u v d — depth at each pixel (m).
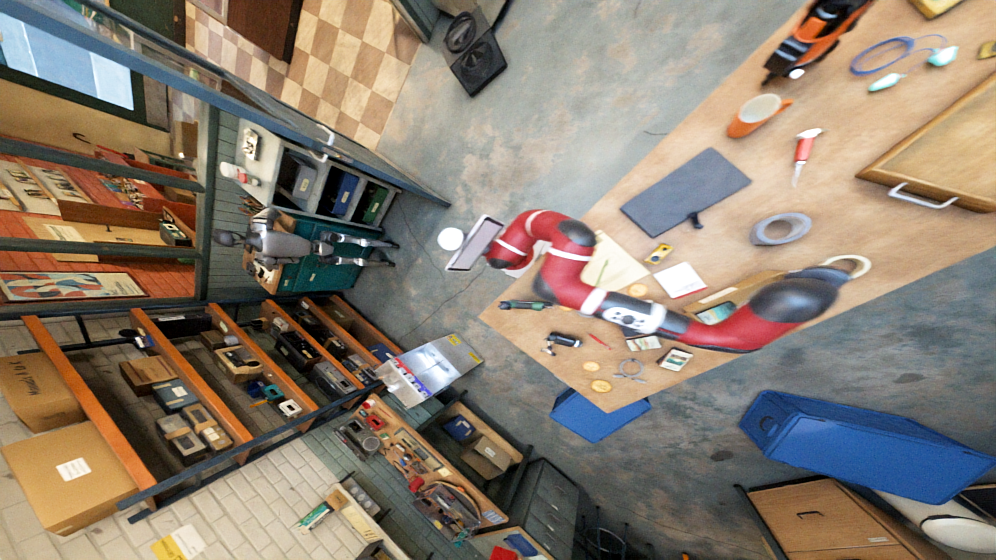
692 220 0.853
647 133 1.406
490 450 2.279
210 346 1.978
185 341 2.091
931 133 0.608
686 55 1.257
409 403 1.787
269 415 1.961
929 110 0.605
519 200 1.812
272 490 1.621
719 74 1.228
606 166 1.531
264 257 1.575
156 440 1.540
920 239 0.664
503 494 2.267
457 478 1.769
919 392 1.246
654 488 2.006
